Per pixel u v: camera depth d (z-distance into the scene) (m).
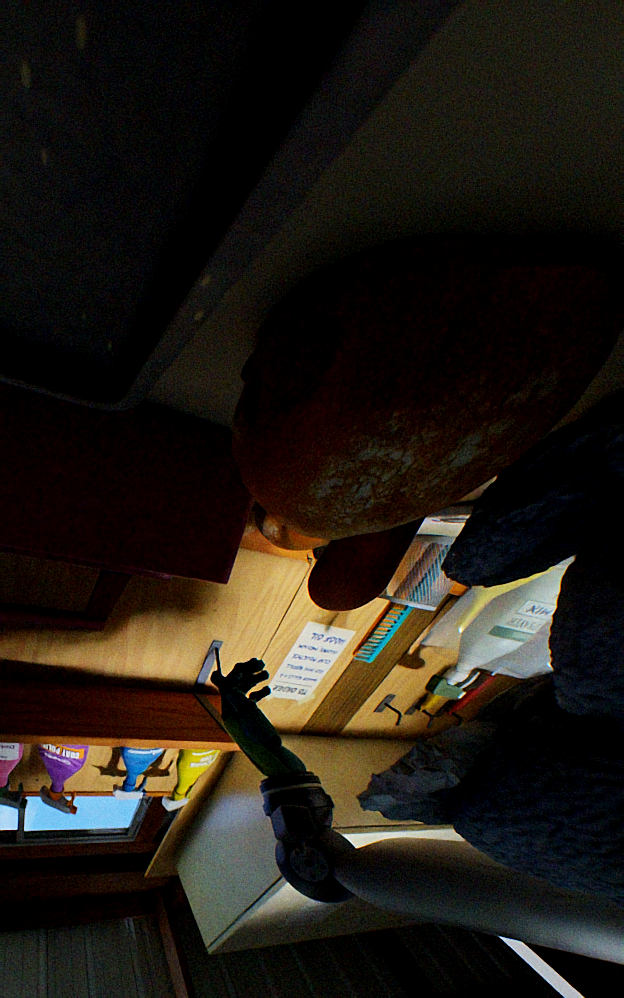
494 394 0.081
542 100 0.052
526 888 0.195
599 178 0.060
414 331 0.080
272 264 0.092
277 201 0.052
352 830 0.568
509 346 0.077
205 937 0.927
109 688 0.637
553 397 0.082
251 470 0.127
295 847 0.289
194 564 0.269
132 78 0.057
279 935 0.899
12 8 0.052
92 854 1.319
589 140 0.056
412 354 0.082
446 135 0.059
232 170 0.056
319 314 0.089
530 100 0.053
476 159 0.061
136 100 0.060
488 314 0.076
